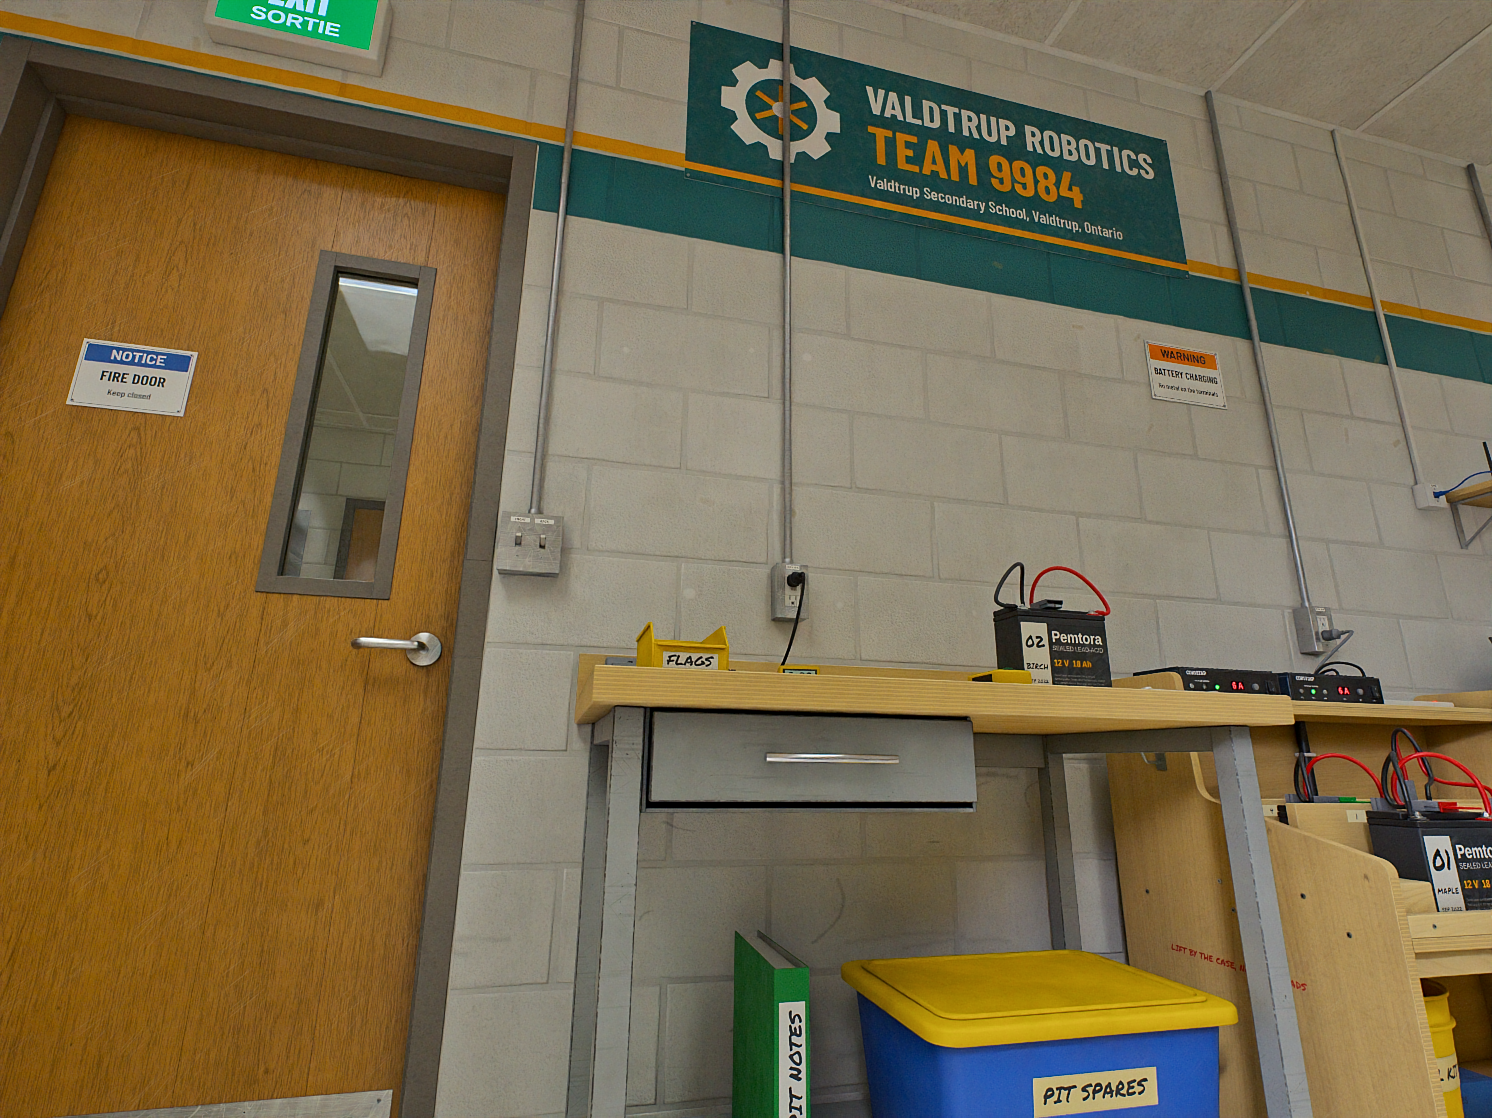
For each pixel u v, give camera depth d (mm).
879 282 1897
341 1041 1310
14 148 1484
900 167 2009
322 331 1619
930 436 1816
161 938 1284
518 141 1732
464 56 1762
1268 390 2114
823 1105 1329
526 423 1569
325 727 1428
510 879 1343
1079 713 1052
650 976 1360
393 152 1712
